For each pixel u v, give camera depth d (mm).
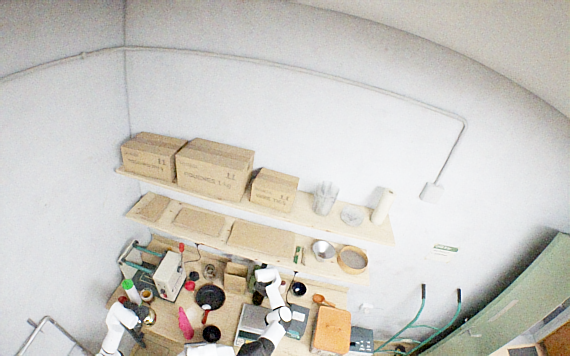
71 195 940
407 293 1671
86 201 1053
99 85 952
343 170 1208
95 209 1134
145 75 1096
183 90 1115
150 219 1325
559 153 880
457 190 1144
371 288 1690
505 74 735
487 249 1320
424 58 855
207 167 1058
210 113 1161
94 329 1175
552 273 993
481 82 841
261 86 1050
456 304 1686
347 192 1274
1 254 556
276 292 1237
